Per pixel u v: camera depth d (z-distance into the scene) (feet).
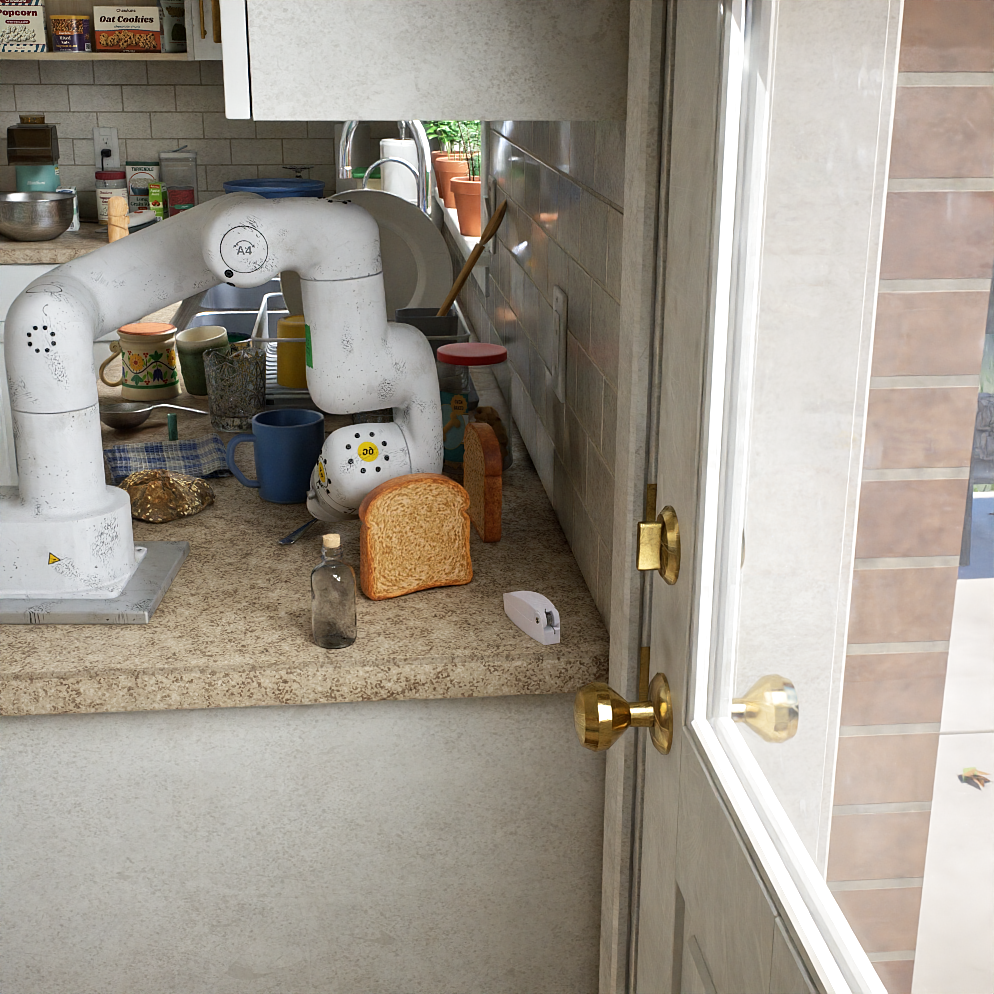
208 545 4.977
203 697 4.039
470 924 4.438
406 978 4.475
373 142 13.921
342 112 3.648
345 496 4.534
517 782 4.300
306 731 4.177
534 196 5.646
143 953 4.352
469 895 4.405
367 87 3.635
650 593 3.757
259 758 4.188
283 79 3.609
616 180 3.901
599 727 3.532
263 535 5.079
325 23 3.577
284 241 4.263
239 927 4.358
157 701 4.029
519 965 4.503
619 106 3.713
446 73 3.644
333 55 3.603
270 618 4.354
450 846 4.345
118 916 4.304
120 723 4.109
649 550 3.479
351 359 4.384
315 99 3.631
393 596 4.514
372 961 4.443
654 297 3.562
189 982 4.400
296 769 4.212
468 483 5.199
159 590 4.459
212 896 4.315
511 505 5.419
